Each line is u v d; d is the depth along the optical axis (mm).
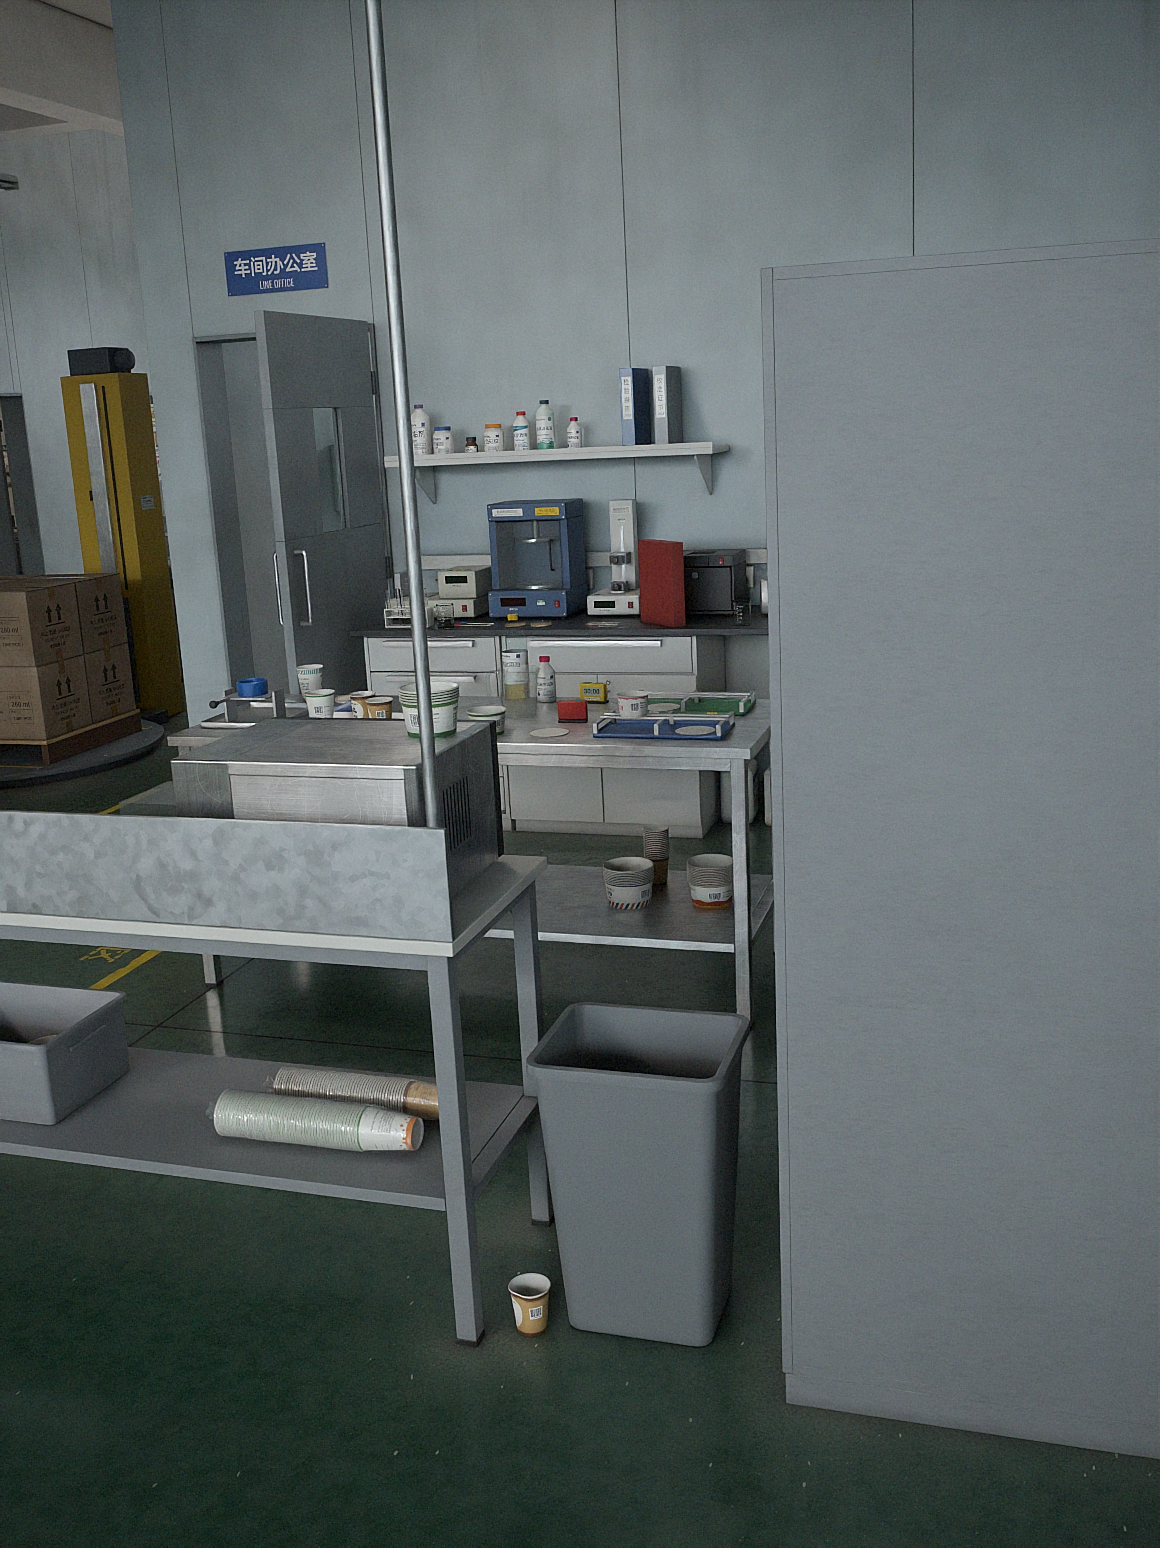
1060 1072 2184
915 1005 2229
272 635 7373
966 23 5300
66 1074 2984
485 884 2755
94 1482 2353
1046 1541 2130
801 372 2061
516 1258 2936
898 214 5524
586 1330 2687
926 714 2120
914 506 2057
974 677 2087
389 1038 4030
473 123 5931
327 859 2488
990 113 5346
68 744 7478
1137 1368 2257
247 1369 2625
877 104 5456
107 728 7790
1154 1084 2145
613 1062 2804
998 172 5385
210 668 6908
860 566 2100
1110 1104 2172
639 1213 2575
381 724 2836
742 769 3792
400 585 6173
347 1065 3872
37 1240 3087
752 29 5526
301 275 6306
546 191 5906
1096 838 2088
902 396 2028
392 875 2457
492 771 2821
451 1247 2621
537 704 4474
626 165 5787
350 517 6096
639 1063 2787
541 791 5889
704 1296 2590
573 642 5681
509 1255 2948
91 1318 2801
